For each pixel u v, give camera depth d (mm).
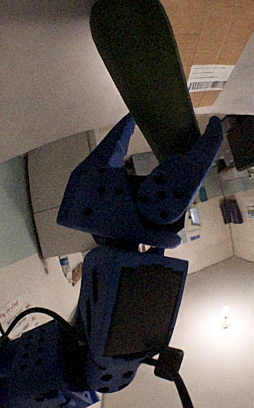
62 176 890
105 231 55
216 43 78
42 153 898
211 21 55
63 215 72
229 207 2722
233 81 136
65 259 897
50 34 58
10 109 116
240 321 1160
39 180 886
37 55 72
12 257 605
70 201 73
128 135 101
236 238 2785
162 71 55
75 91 131
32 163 893
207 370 742
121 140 90
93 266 54
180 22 61
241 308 1355
